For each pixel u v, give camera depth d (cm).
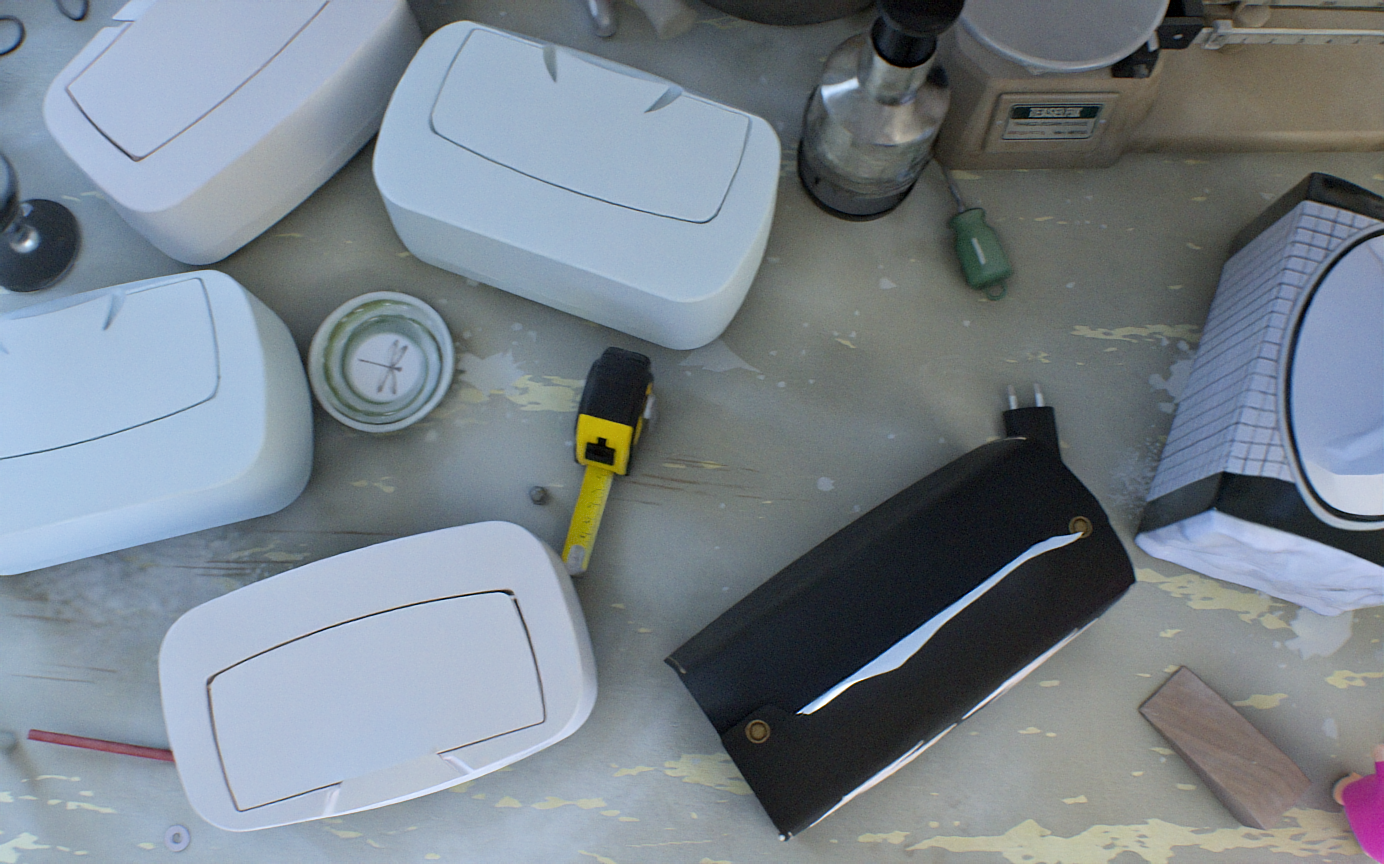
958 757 73.6
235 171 71.6
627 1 85.1
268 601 65.0
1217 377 73.0
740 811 72.8
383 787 62.5
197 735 63.4
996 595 64.0
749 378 78.9
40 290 79.9
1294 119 81.2
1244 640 75.3
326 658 64.3
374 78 76.0
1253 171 82.6
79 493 66.0
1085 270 80.8
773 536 76.6
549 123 71.3
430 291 80.1
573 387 78.7
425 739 63.0
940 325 79.8
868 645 63.3
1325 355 66.8
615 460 73.9
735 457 77.7
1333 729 74.0
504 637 64.6
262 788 62.8
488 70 72.1
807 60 84.1
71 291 79.9
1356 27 82.9
